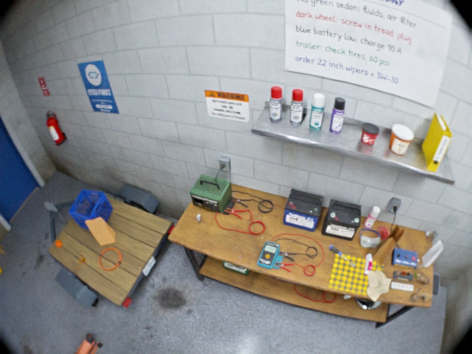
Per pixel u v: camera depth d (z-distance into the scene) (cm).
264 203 196.3
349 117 131.7
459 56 72.9
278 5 103.2
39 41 177.7
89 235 242.0
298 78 129.1
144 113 196.3
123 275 209.7
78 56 176.2
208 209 194.2
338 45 105.1
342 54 107.6
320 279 148.8
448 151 110.8
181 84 162.6
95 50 165.5
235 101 156.4
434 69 86.2
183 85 162.6
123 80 178.8
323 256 159.6
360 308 184.7
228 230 181.8
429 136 106.1
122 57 162.5
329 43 106.5
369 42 96.2
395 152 113.5
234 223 185.7
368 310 181.6
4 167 288.3
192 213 194.7
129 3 126.9
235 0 108.8
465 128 95.1
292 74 128.8
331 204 163.9
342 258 156.7
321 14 97.2
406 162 109.3
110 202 273.4
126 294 196.6
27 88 248.8
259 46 124.3
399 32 84.3
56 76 206.9
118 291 198.1
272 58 126.7
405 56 91.1
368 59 102.7
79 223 244.4
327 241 167.8
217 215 191.8
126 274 210.5
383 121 122.9
